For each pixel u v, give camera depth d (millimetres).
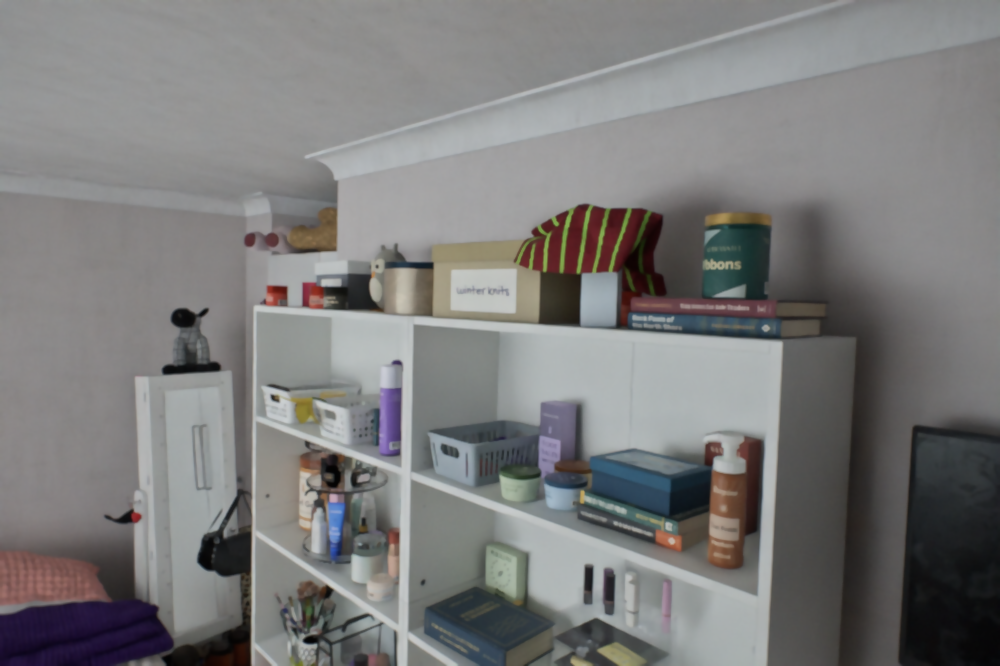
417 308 1471
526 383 1493
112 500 2948
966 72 907
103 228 2862
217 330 3223
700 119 1200
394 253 1667
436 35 1119
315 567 1736
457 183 1706
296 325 2049
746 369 1112
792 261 1084
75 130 1878
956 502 852
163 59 1273
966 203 910
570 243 1070
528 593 1501
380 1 994
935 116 934
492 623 1352
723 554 931
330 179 2585
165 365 2773
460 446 1302
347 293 1694
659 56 1171
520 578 1486
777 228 1102
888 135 978
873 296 997
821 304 958
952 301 924
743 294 942
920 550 882
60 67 1336
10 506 2691
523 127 1511
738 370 1123
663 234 1262
